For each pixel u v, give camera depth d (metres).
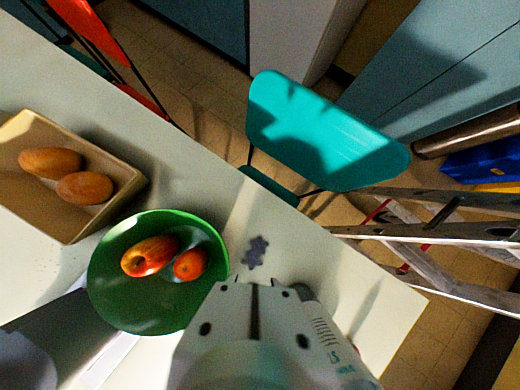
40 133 0.245
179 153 0.279
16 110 0.285
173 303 0.203
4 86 0.293
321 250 0.256
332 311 0.240
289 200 0.561
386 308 0.243
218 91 1.154
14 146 0.233
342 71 1.109
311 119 0.213
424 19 0.533
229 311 0.072
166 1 1.013
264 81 0.205
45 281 0.237
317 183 0.362
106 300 0.181
